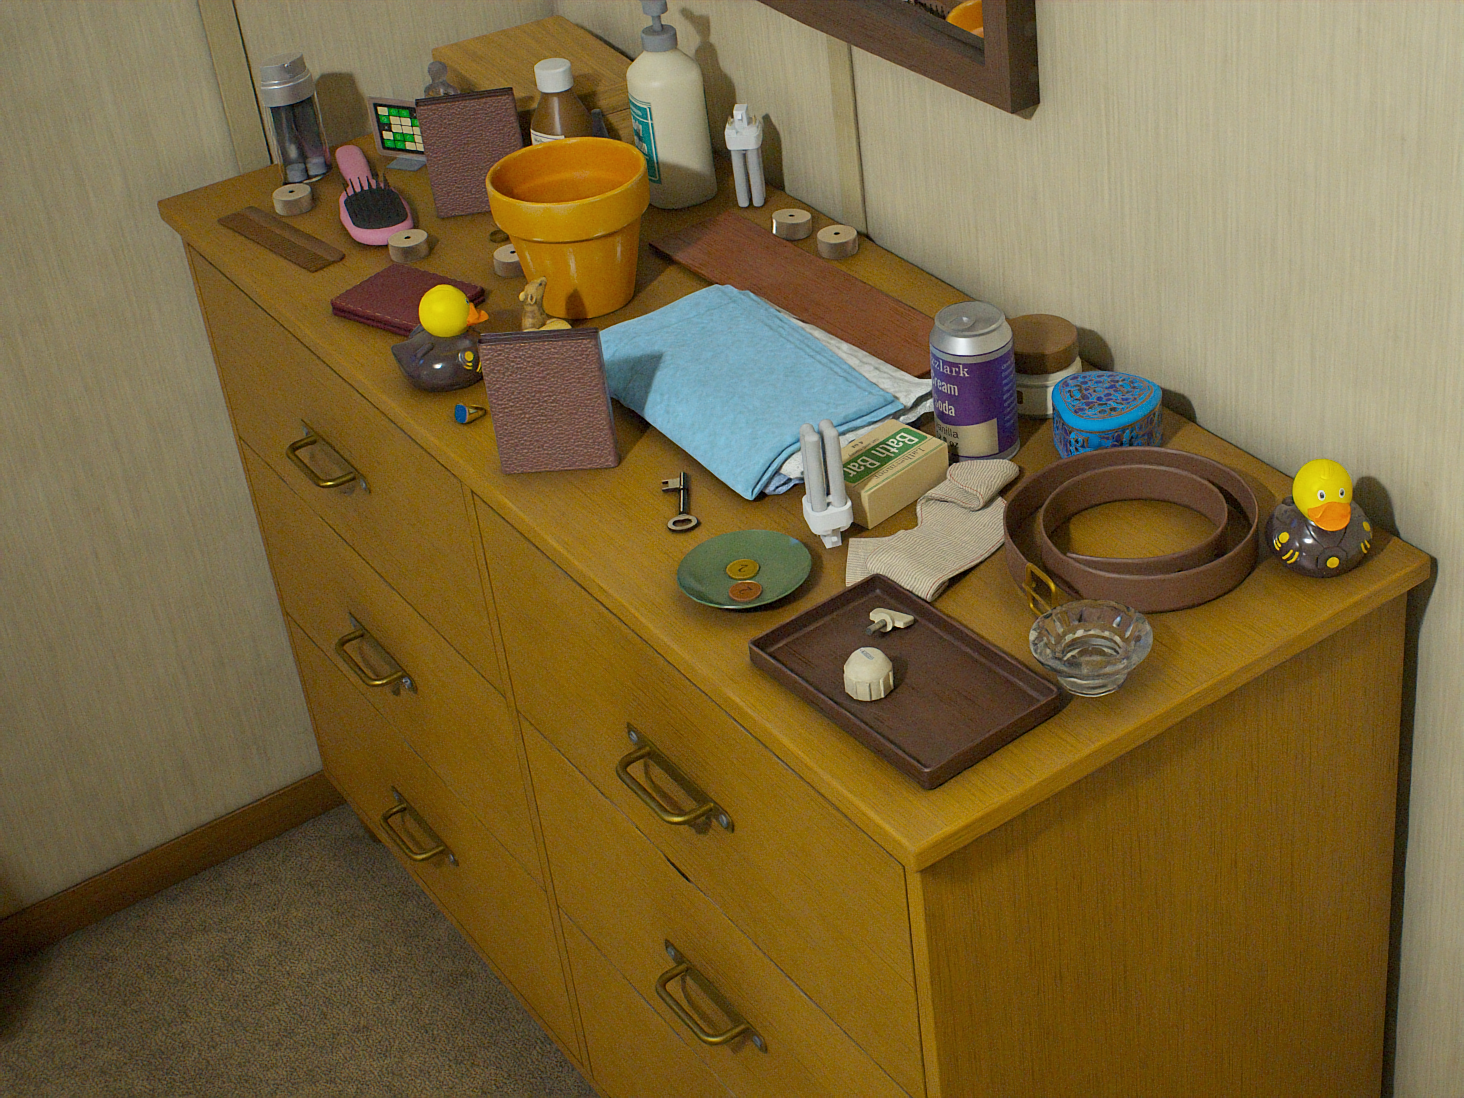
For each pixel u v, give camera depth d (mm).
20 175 2246
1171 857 1627
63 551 2429
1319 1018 1852
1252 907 1722
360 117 2455
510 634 1939
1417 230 1573
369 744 2469
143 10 2261
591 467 1824
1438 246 1563
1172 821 1611
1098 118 1818
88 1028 2482
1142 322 1872
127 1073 2424
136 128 2302
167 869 2659
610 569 1702
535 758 2012
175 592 2534
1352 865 1792
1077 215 1890
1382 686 1719
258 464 2407
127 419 2418
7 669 2440
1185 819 1620
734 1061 1882
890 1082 1625
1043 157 1898
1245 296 1752
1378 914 1848
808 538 1726
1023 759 1493
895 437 1781
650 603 1662
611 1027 2131
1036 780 1476
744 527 1743
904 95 2034
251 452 2412
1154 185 1792
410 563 2097
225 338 2326
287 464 2314
